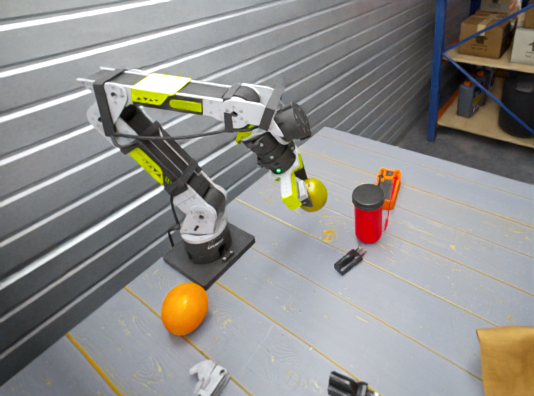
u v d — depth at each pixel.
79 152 0.825
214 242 0.727
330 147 1.149
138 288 0.710
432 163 1.047
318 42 1.531
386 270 0.722
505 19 2.043
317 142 1.180
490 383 0.525
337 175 1.015
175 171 0.670
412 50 2.488
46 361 0.599
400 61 2.343
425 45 2.708
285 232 0.827
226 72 1.143
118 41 0.853
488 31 2.252
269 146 0.632
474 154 2.446
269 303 0.668
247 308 0.661
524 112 2.248
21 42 0.702
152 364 0.584
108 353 0.603
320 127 1.676
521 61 2.190
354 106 1.922
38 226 0.788
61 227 0.826
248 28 1.184
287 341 0.604
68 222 0.836
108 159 0.882
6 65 0.691
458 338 0.597
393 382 0.544
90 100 0.823
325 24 1.549
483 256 0.742
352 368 0.563
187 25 0.998
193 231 0.717
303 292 0.685
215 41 1.083
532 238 0.780
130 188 0.945
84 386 0.563
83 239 0.871
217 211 0.709
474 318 0.626
